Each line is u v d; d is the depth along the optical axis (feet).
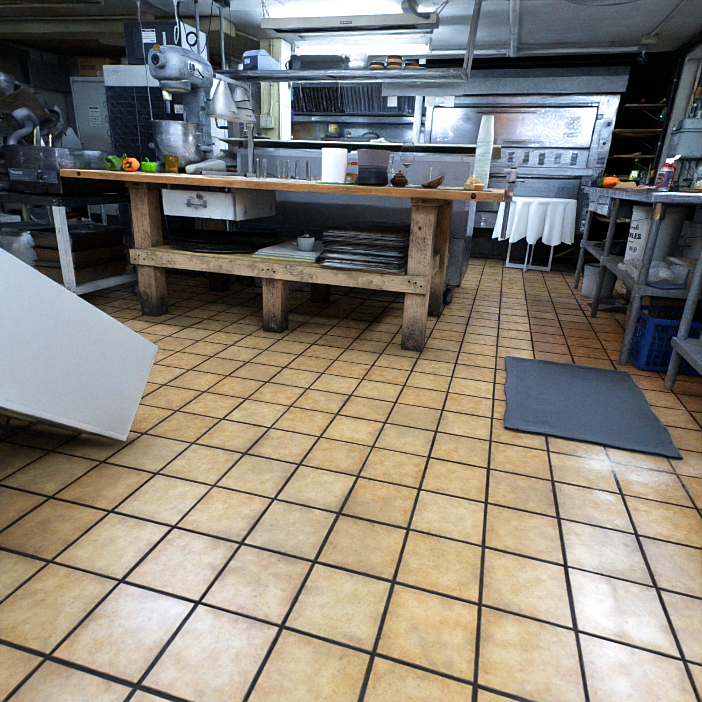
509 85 17.913
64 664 3.286
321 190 8.331
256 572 4.044
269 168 12.978
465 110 18.955
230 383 7.560
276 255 9.531
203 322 10.479
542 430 6.481
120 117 13.821
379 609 3.755
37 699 3.069
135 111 13.619
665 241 10.117
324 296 12.320
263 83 16.898
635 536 4.688
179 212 9.575
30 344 4.435
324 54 17.153
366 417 6.683
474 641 3.540
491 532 4.620
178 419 6.418
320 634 3.534
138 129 13.741
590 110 17.873
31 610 3.651
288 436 6.118
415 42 14.012
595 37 14.951
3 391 4.255
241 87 11.590
